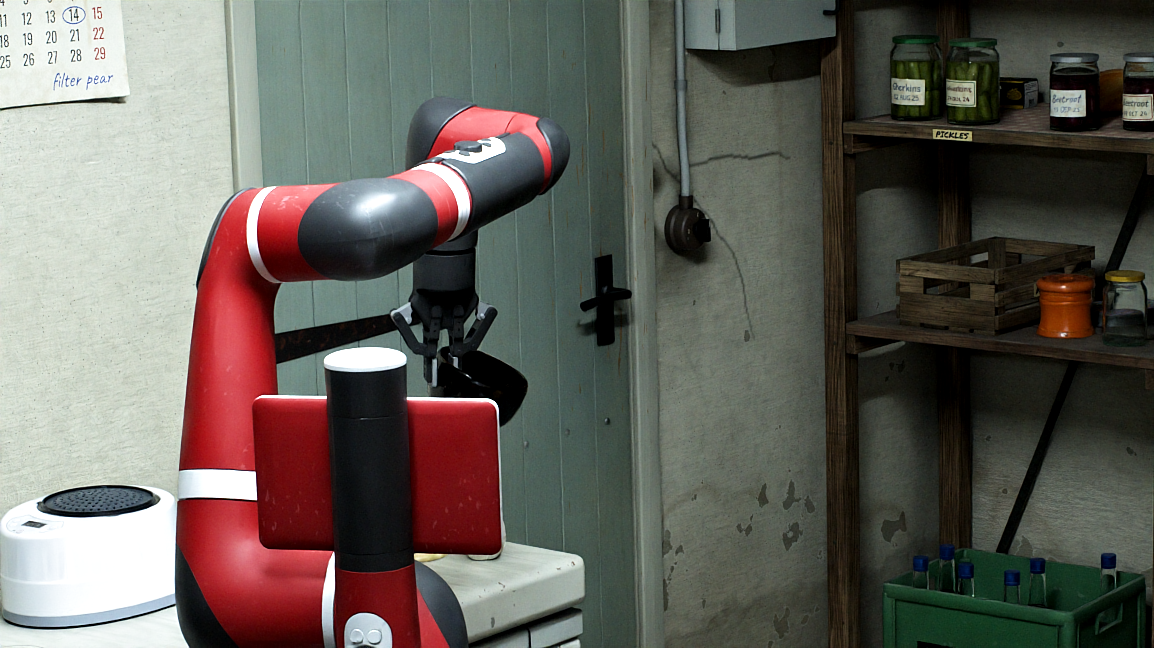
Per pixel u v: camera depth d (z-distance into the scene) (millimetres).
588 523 4865
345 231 2987
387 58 4375
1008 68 5462
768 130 5154
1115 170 5353
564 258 4747
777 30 4950
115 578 3498
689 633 5119
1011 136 4957
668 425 5010
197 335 3060
